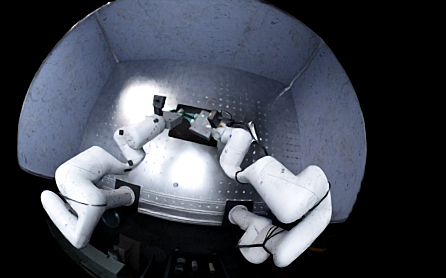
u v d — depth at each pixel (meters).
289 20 0.386
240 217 0.521
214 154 0.781
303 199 0.141
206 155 0.778
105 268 0.459
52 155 0.466
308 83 0.698
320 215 0.126
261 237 0.280
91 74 0.747
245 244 0.340
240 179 0.311
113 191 0.513
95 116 0.864
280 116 0.877
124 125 0.832
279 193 0.181
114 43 0.810
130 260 1.072
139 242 1.212
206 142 0.799
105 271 0.435
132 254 1.122
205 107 0.880
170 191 0.708
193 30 0.719
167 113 0.520
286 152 0.786
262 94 0.935
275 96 0.938
